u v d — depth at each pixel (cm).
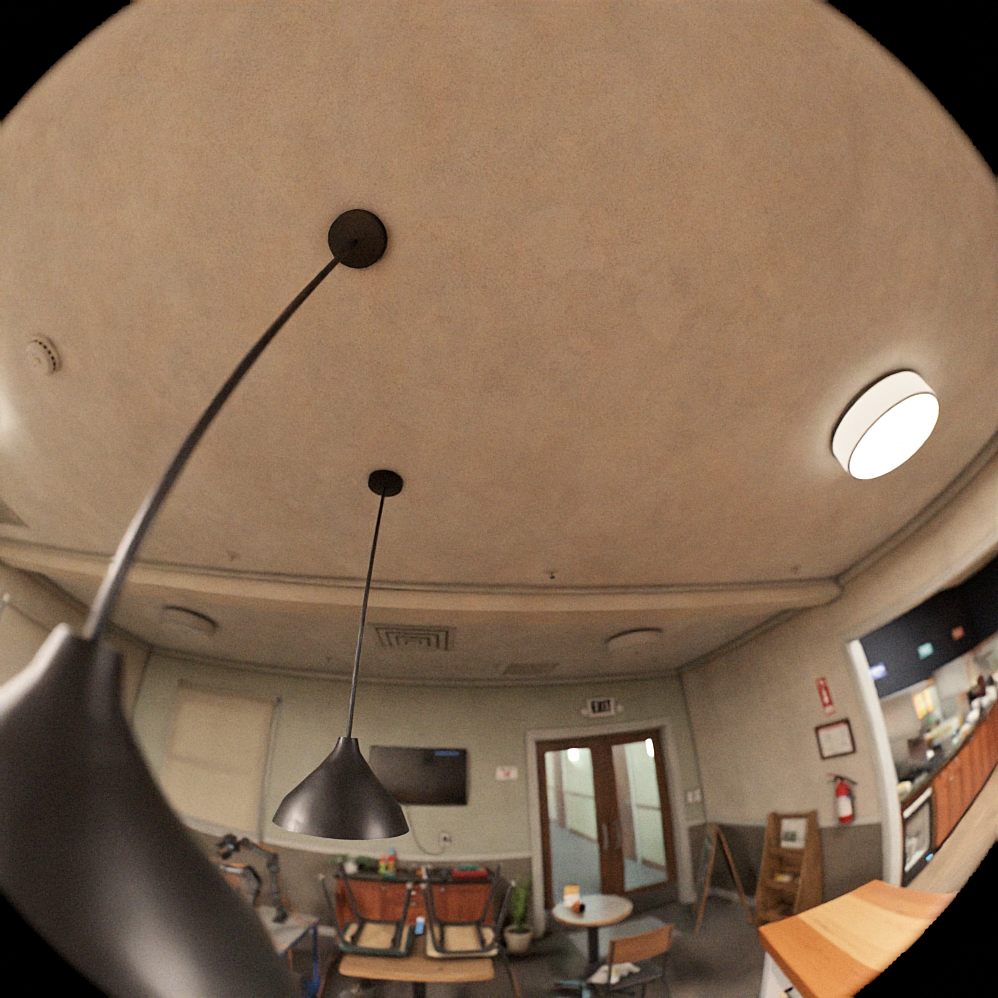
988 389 69.7
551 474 119.9
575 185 54.5
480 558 164.0
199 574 172.6
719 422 100.8
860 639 270.1
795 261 59.7
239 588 171.6
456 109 43.9
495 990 141.8
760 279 65.0
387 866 259.5
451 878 239.0
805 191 46.6
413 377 89.7
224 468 113.4
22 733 7.6
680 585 196.5
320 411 96.9
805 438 104.2
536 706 371.0
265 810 272.9
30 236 39.4
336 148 47.6
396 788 301.1
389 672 357.5
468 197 56.9
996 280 35.2
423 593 182.9
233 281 65.5
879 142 29.5
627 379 90.2
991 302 42.7
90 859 6.0
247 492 124.1
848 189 42.4
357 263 64.3
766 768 241.0
